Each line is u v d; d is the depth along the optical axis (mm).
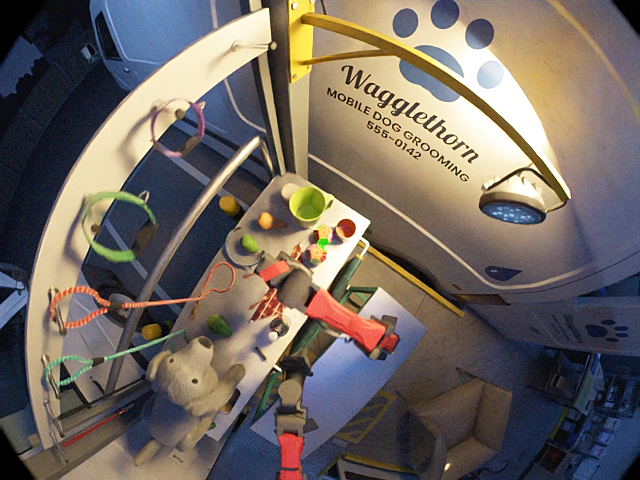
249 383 721
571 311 622
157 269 519
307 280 407
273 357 754
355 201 1261
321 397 762
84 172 146
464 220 790
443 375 1550
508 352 1640
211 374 490
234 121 1165
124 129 177
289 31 272
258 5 201
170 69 178
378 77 501
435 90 439
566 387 1222
